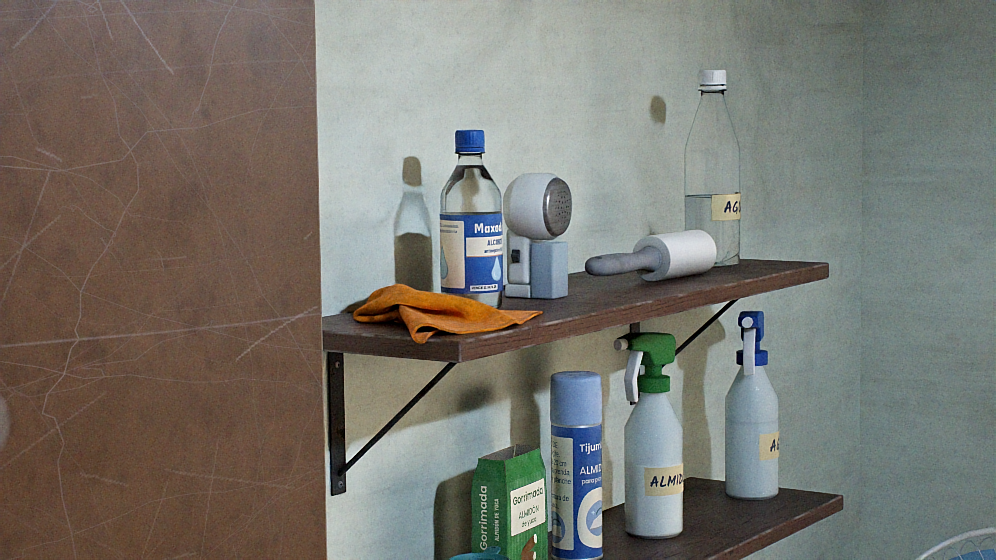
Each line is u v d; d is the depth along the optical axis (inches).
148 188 13.57
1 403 12.45
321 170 71.36
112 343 13.33
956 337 113.10
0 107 12.32
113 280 13.31
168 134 13.73
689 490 94.72
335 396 72.57
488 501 76.19
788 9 105.43
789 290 107.39
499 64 81.21
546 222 75.73
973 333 112.49
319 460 15.50
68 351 12.96
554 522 81.17
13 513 12.59
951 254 112.77
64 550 13.01
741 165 101.43
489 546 76.37
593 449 80.45
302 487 15.31
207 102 14.09
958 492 113.98
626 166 90.93
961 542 114.19
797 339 108.65
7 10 12.34
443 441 79.06
